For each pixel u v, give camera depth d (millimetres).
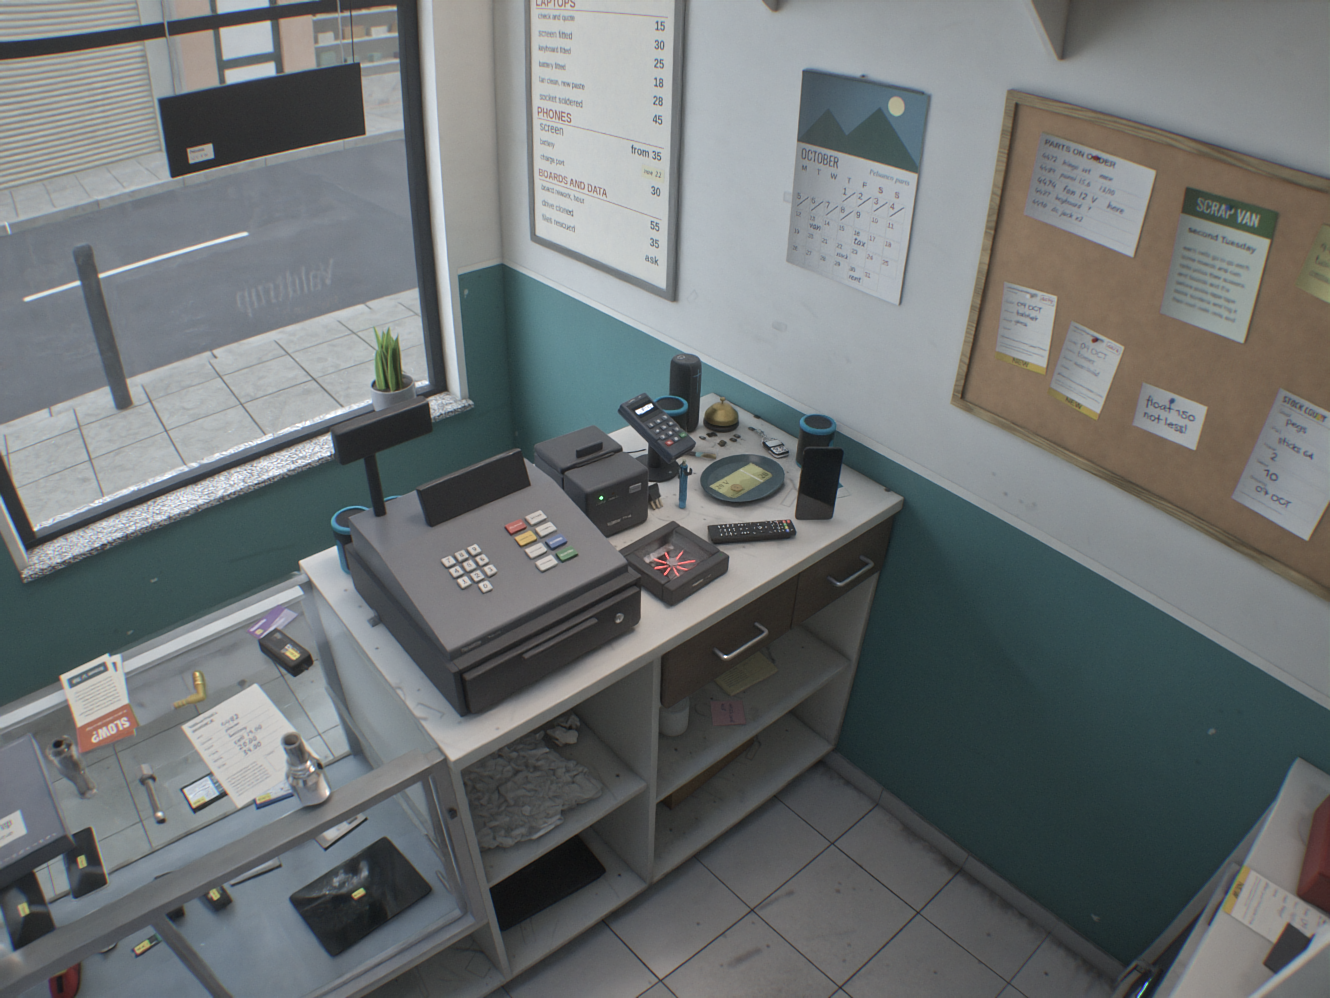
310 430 2689
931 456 1737
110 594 2315
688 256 2080
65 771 1052
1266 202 1036
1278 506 1177
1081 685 1625
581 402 2703
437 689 1346
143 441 3743
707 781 2210
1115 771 1617
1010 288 1440
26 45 1626
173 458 3624
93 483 3440
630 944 1917
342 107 2202
